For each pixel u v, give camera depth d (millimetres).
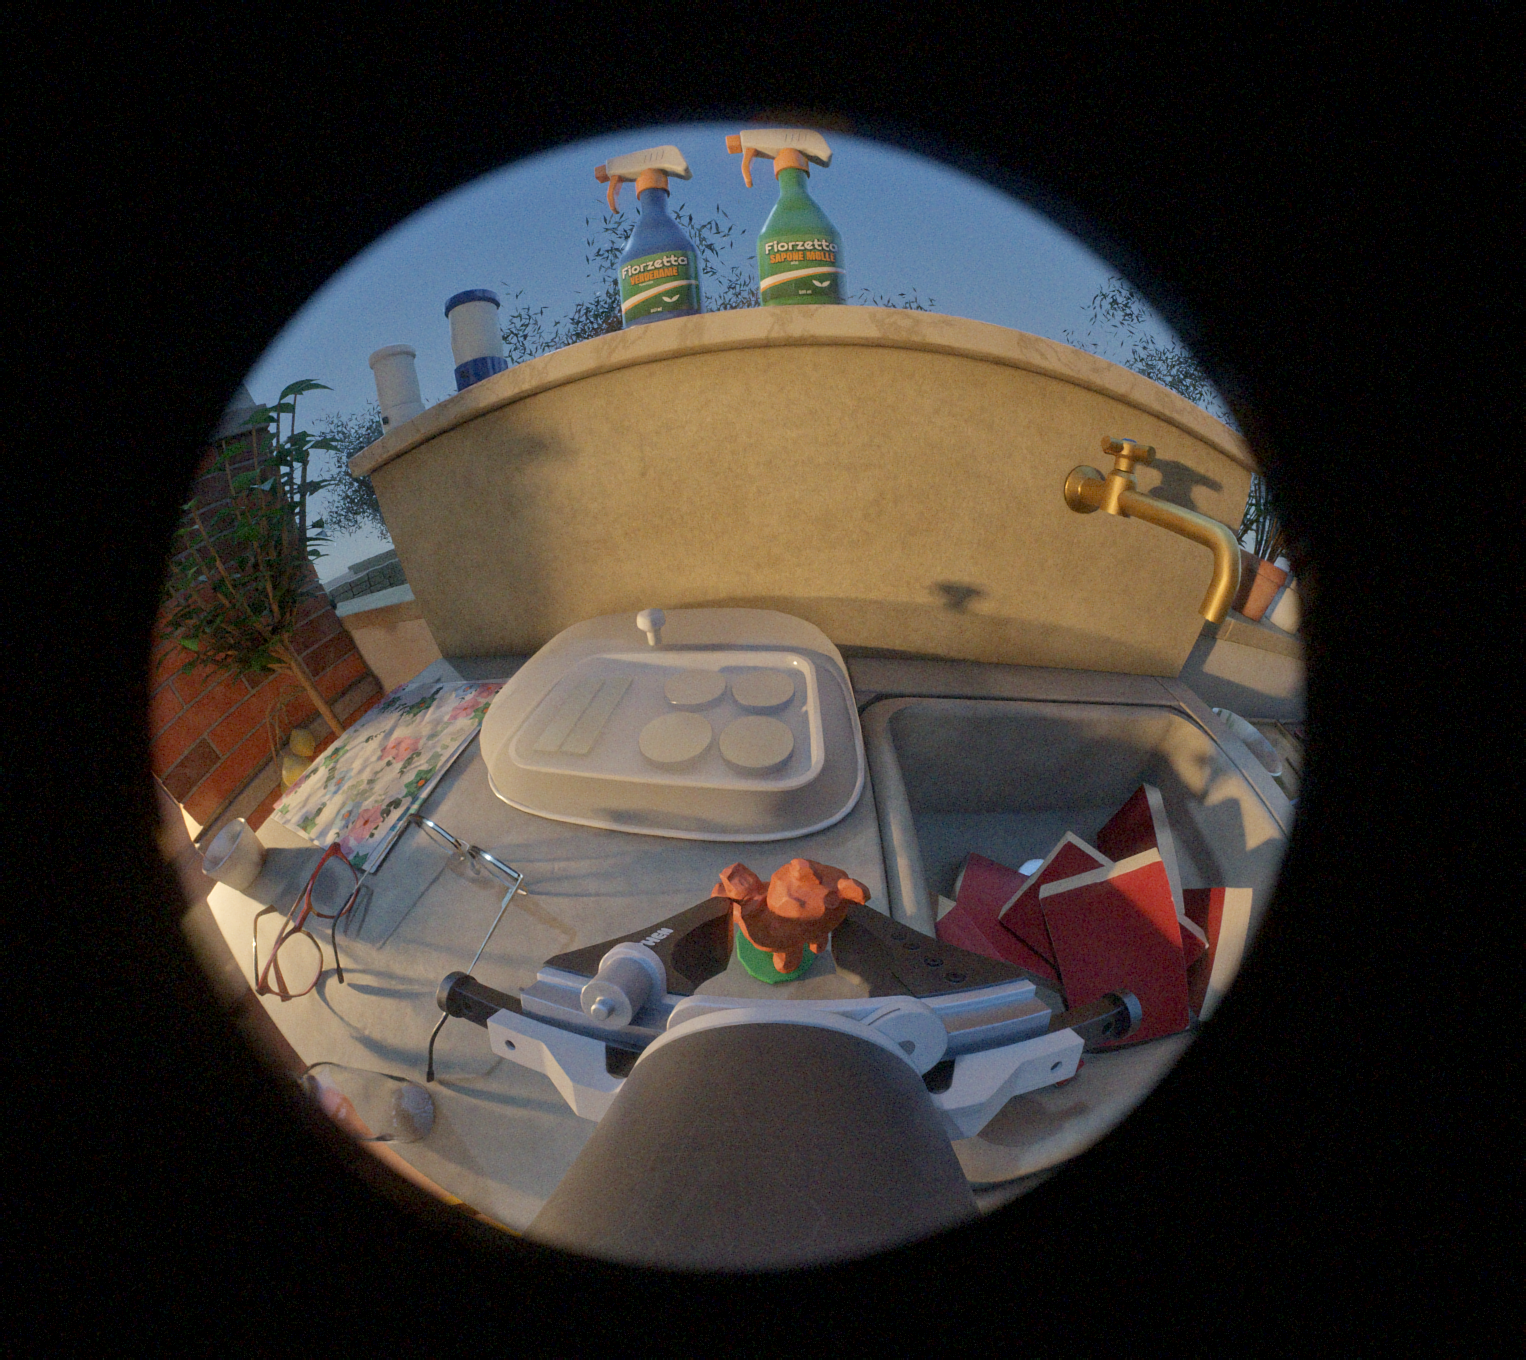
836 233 158
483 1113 94
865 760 289
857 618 397
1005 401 225
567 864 227
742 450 307
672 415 293
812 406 271
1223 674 344
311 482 324
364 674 683
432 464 334
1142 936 146
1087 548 283
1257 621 277
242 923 131
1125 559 274
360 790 277
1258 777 162
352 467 311
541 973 71
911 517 318
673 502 348
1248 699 344
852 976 105
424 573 439
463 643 514
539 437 314
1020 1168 54
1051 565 308
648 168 124
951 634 386
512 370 249
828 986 155
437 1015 133
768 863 222
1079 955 183
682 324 221
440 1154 67
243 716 372
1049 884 231
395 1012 127
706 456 315
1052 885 226
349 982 132
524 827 253
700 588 406
